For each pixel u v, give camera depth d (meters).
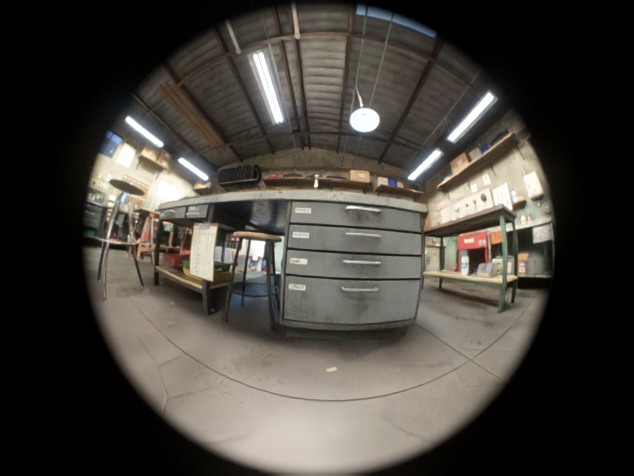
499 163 0.828
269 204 0.704
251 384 0.239
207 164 3.353
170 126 1.438
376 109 2.000
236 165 3.853
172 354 0.198
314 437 0.097
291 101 2.058
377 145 3.057
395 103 1.661
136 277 0.525
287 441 0.079
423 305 0.947
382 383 0.265
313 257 0.572
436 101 1.163
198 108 1.418
